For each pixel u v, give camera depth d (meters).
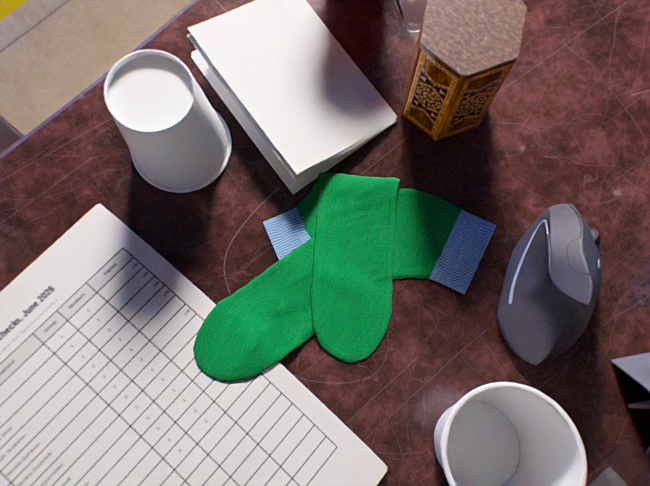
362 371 0.481
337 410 0.475
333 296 0.489
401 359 0.483
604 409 0.475
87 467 0.460
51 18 1.509
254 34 0.527
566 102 0.530
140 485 0.457
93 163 0.519
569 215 0.461
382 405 0.476
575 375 0.481
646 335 0.488
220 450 0.462
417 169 0.518
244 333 0.478
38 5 1.516
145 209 0.510
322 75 0.527
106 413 0.468
